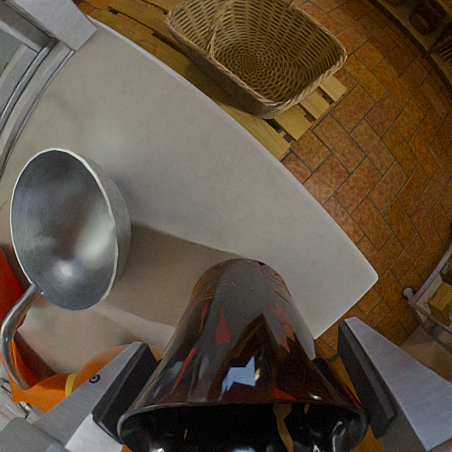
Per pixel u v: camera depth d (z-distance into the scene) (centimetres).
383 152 93.5
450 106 85.8
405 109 89.0
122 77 9.1
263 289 7.2
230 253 10.4
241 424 5.6
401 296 105.1
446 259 84.1
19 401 13.1
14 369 6.1
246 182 9.9
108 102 9.4
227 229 10.2
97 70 9.0
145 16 42.3
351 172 95.8
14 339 12.3
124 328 11.2
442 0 36.6
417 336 103.7
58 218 9.4
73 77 9.1
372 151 93.7
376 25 80.3
